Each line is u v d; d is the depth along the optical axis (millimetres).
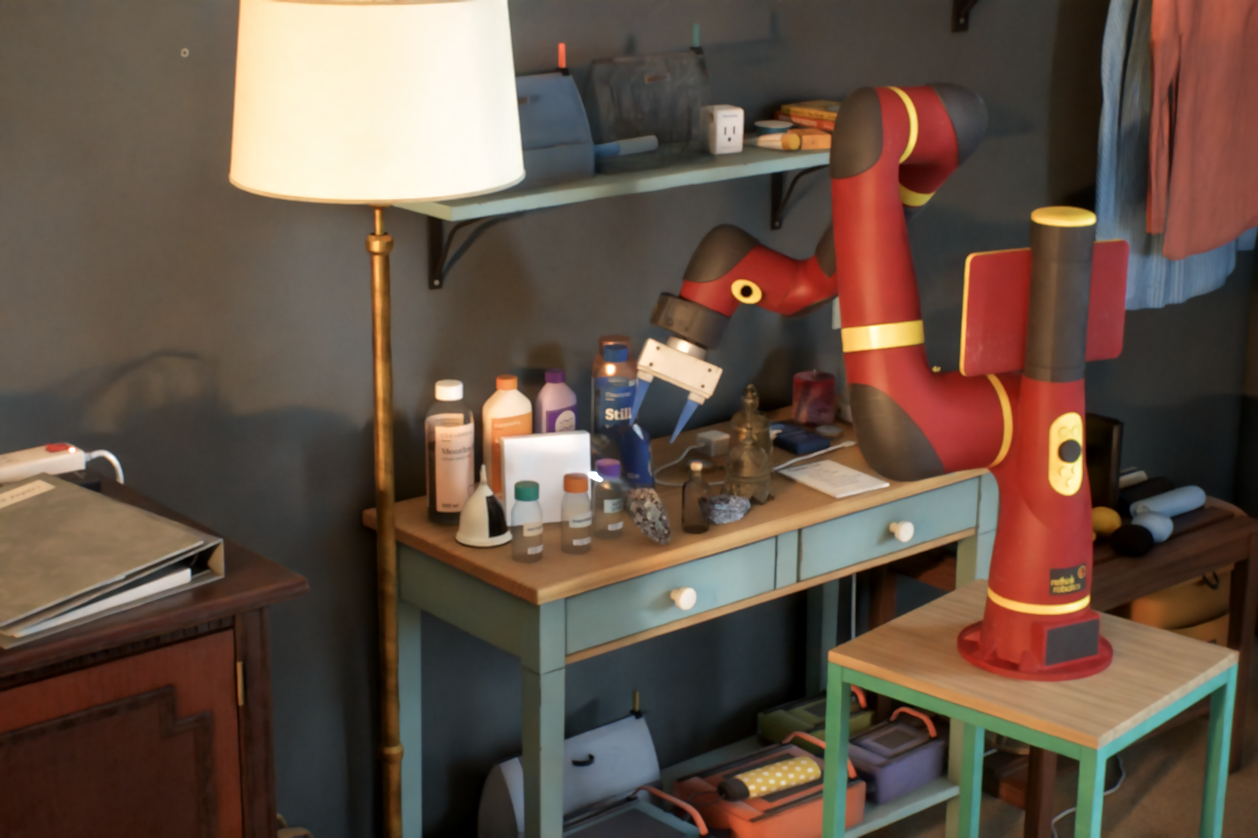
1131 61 4021
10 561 2216
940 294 4014
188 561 2296
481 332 3342
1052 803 3780
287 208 3069
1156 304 4230
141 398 2986
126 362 2959
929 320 4010
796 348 3799
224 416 3078
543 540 3129
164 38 2887
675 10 3449
